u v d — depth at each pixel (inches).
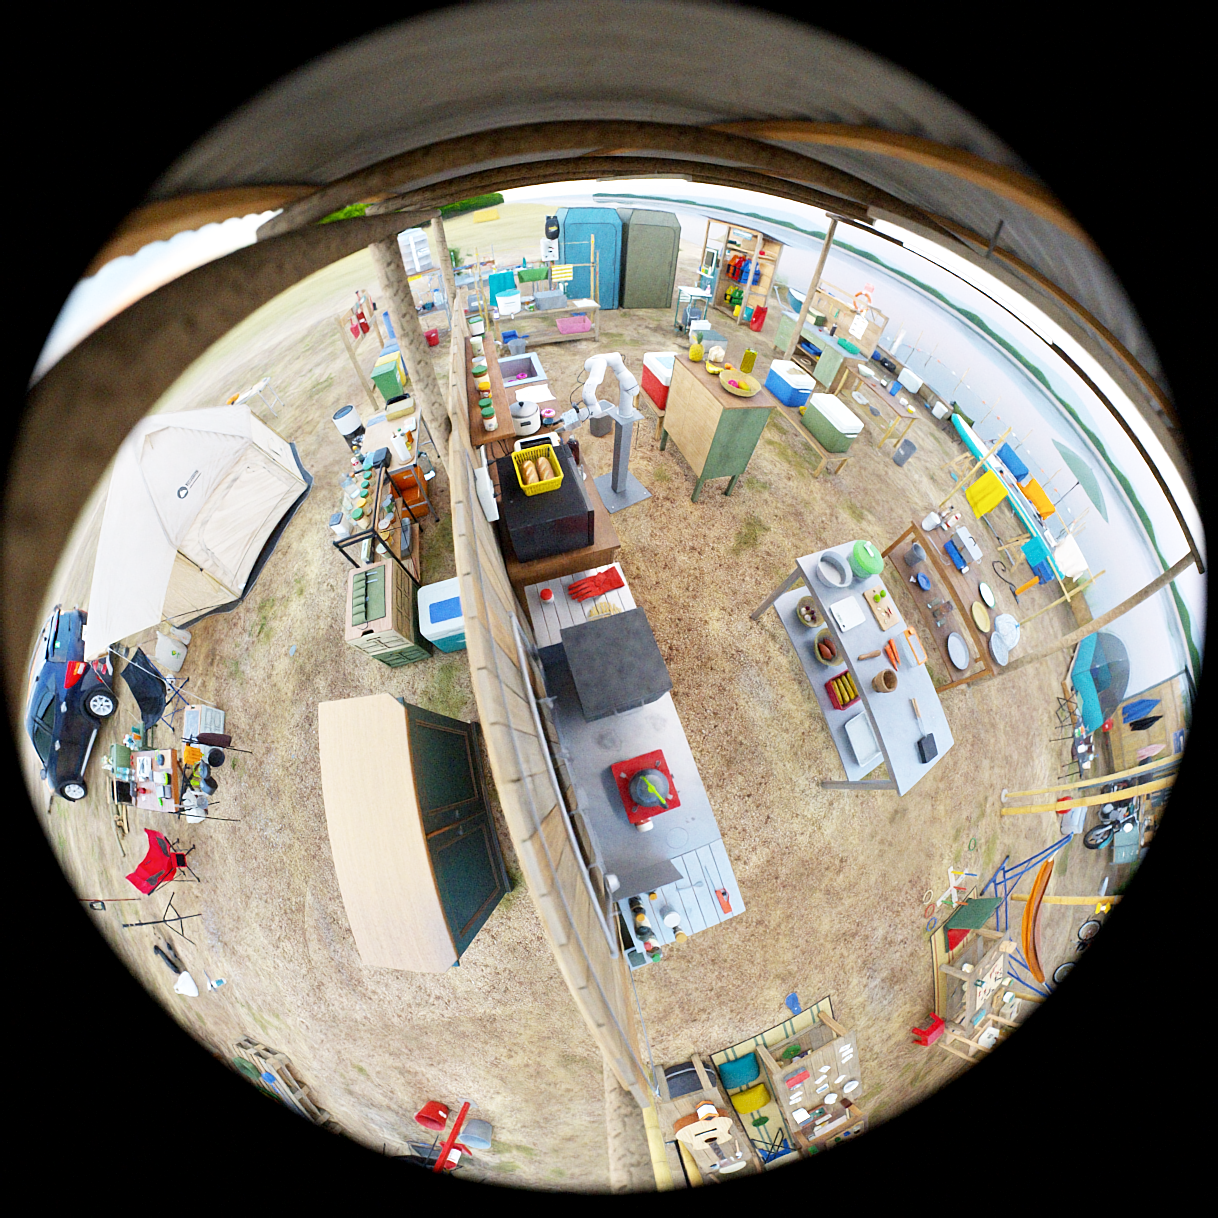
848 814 73.67
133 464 49.13
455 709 88.81
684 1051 38.35
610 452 136.35
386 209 23.79
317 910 53.72
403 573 88.43
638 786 46.23
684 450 117.41
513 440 88.34
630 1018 20.96
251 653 91.06
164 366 2.78
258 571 107.55
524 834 22.24
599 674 44.90
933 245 10.58
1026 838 50.77
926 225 12.83
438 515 120.11
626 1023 18.43
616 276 199.85
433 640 85.89
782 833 73.14
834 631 66.99
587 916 28.99
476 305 209.83
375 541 91.34
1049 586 115.89
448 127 8.13
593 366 73.42
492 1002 47.72
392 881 35.12
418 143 9.32
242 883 49.94
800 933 57.09
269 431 128.32
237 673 86.72
